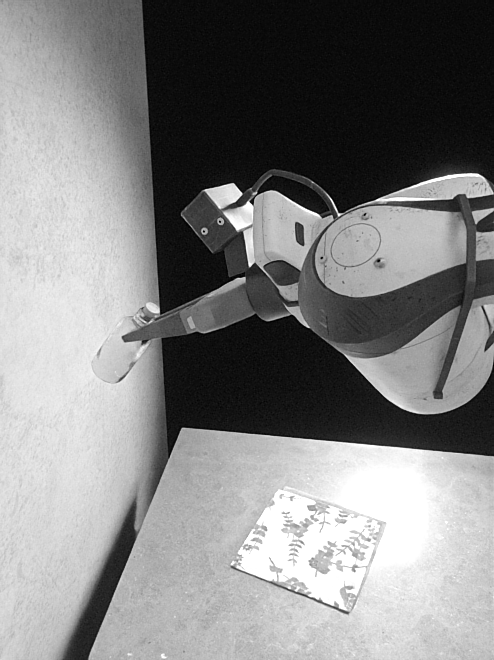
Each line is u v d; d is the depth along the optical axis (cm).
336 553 83.5
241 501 93.1
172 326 53.7
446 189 42.9
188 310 52.2
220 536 86.4
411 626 73.4
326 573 80.3
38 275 65.2
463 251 31.4
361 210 35.1
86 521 85.1
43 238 65.7
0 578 62.0
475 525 89.1
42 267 66.0
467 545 85.5
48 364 69.3
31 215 62.7
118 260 90.1
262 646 70.7
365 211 34.8
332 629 72.9
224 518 89.7
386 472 100.0
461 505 93.0
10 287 59.6
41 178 64.2
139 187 97.4
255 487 96.1
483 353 39.7
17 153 59.0
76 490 80.6
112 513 96.3
